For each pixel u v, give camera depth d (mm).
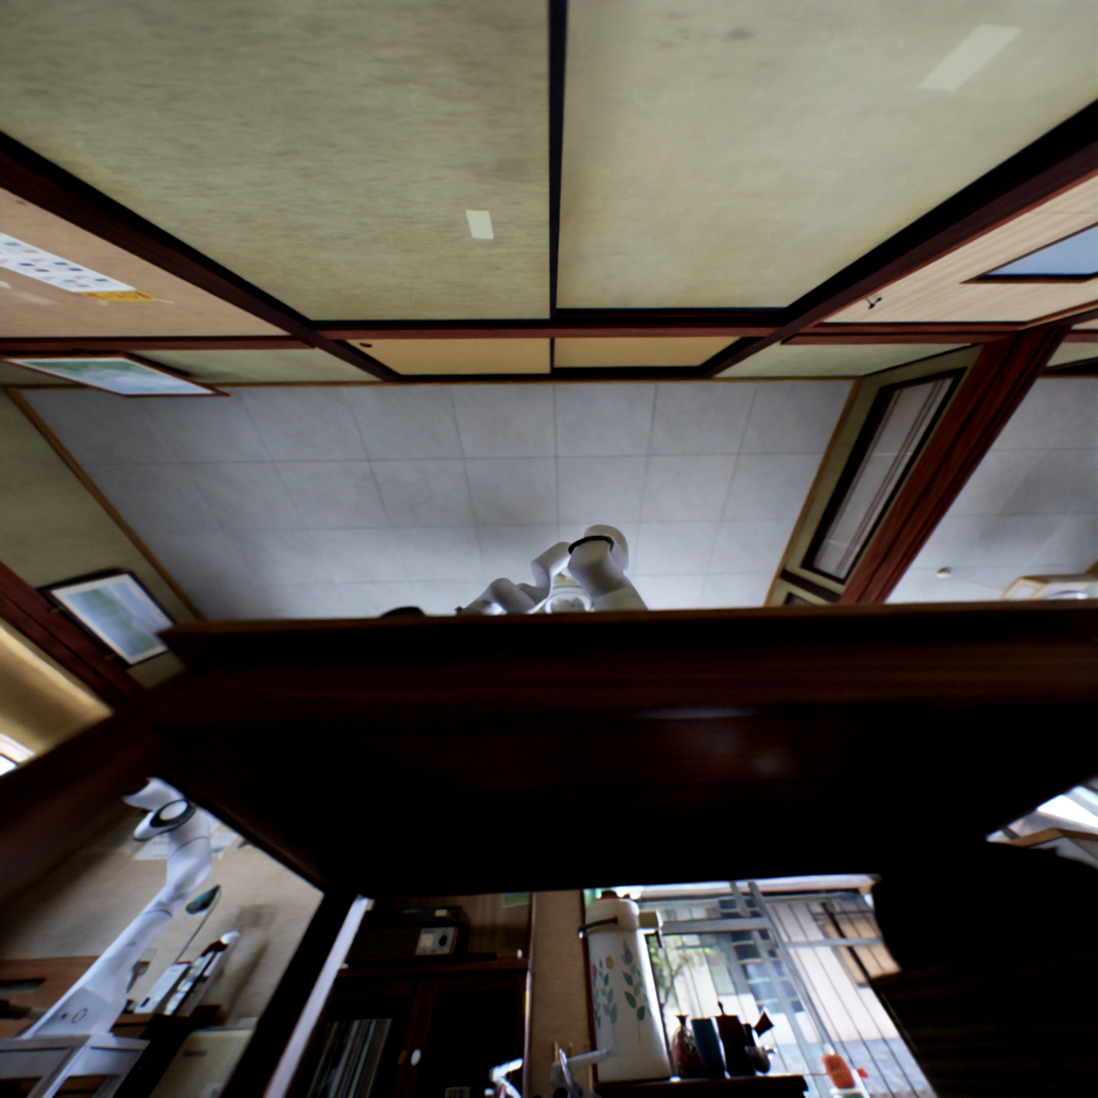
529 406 1644
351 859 386
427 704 194
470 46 325
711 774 384
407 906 1430
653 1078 652
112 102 369
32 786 148
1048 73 376
